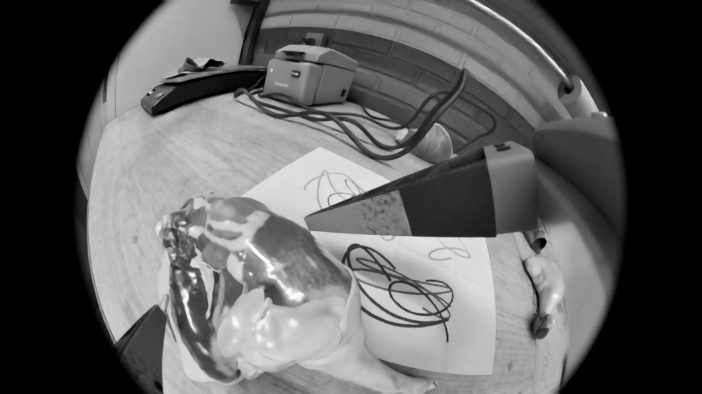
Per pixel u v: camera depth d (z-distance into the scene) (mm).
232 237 53
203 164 129
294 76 271
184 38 197
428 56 369
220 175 128
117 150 78
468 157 55
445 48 330
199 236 58
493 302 114
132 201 68
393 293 103
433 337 85
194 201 72
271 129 214
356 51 438
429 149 280
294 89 290
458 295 113
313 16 375
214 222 54
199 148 143
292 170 161
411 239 143
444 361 72
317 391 51
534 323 91
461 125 453
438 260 135
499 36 208
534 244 233
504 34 191
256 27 412
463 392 52
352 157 216
